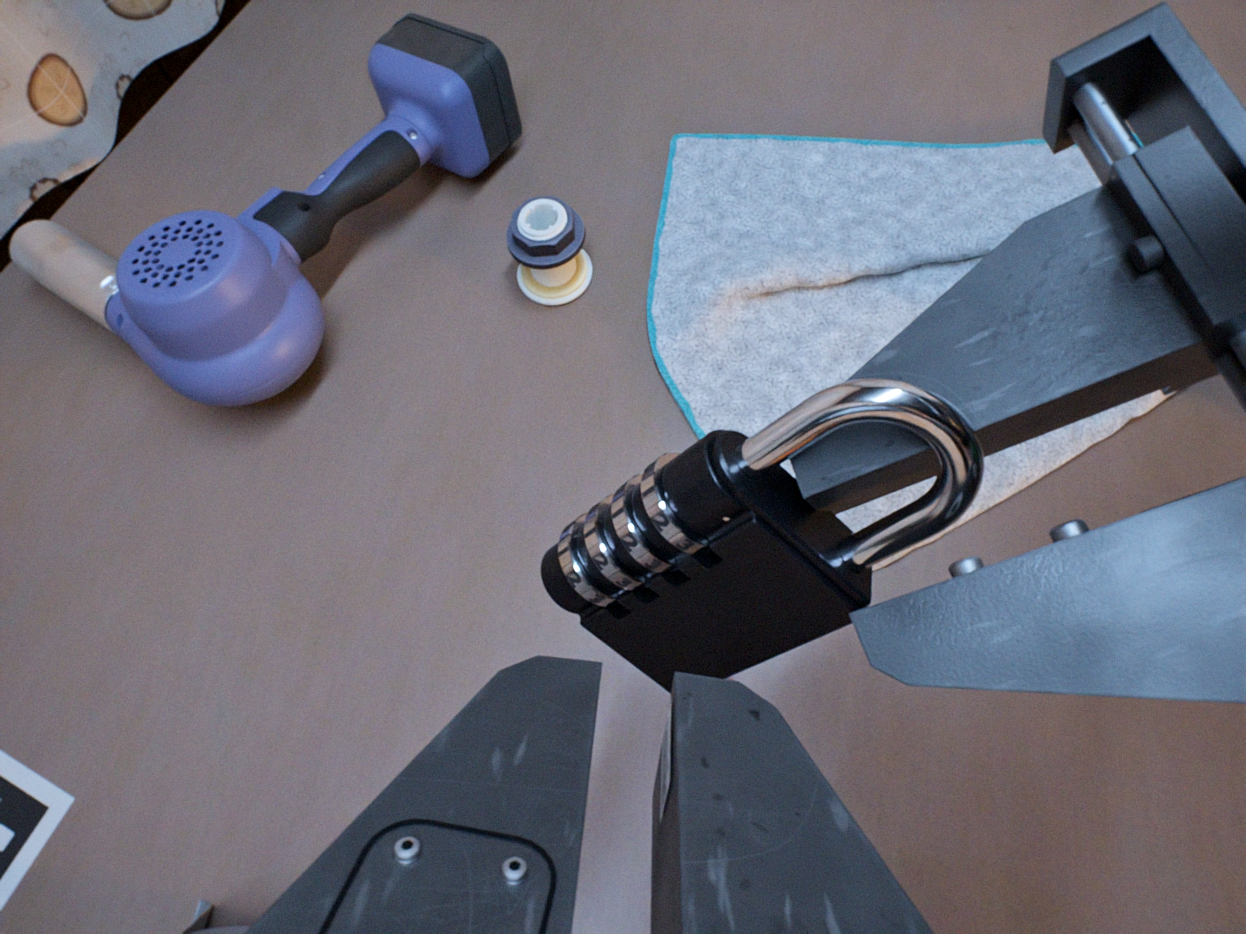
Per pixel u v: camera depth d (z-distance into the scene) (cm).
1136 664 12.5
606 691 36.4
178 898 34.3
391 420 43.0
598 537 17.1
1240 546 12.2
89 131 51.2
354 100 53.1
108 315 41.4
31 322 47.6
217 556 40.6
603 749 35.4
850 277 42.9
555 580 18.4
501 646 37.6
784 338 42.7
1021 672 13.1
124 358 46.0
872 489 16.1
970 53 50.5
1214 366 14.8
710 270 43.4
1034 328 14.2
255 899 34.1
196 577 40.2
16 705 38.3
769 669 36.3
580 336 44.2
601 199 48.0
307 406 43.8
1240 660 12.0
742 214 46.2
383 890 8.0
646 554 16.4
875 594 37.3
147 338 39.5
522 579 38.9
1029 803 33.3
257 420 43.7
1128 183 13.5
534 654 37.4
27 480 43.3
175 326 36.1
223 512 41.6
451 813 9.0
